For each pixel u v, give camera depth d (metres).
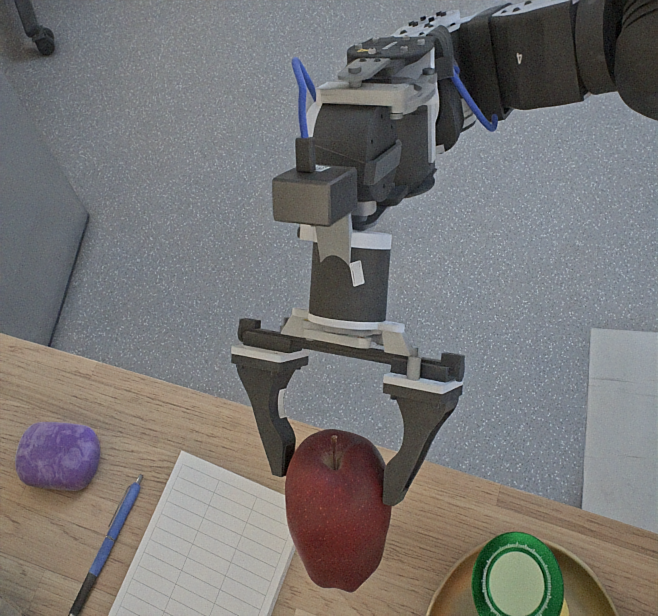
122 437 0.965
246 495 0.892
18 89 2.646
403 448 0.620
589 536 0.809
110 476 0.948
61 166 2.472
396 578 0.831
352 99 0.618
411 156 0.690
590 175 2.068
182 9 2.639
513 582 0.703
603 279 1.946
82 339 2.199
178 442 0.947
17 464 0.949
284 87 2.413
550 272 1.983
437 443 1.868
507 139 2.167
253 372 0.669
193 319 2.149
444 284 2.031
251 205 2.262
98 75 2.598
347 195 0.580
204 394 0.965
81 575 0.907
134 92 2.535
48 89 2.618
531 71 0.736
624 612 0.776
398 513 0.858
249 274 2.169
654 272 1.926
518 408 1.861
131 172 2.405
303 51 2.454
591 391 1.330
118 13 2.695
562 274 1.974
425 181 0.716
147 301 2.204
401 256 2.091
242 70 2.476
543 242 2.020
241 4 2.592
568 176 2.081
